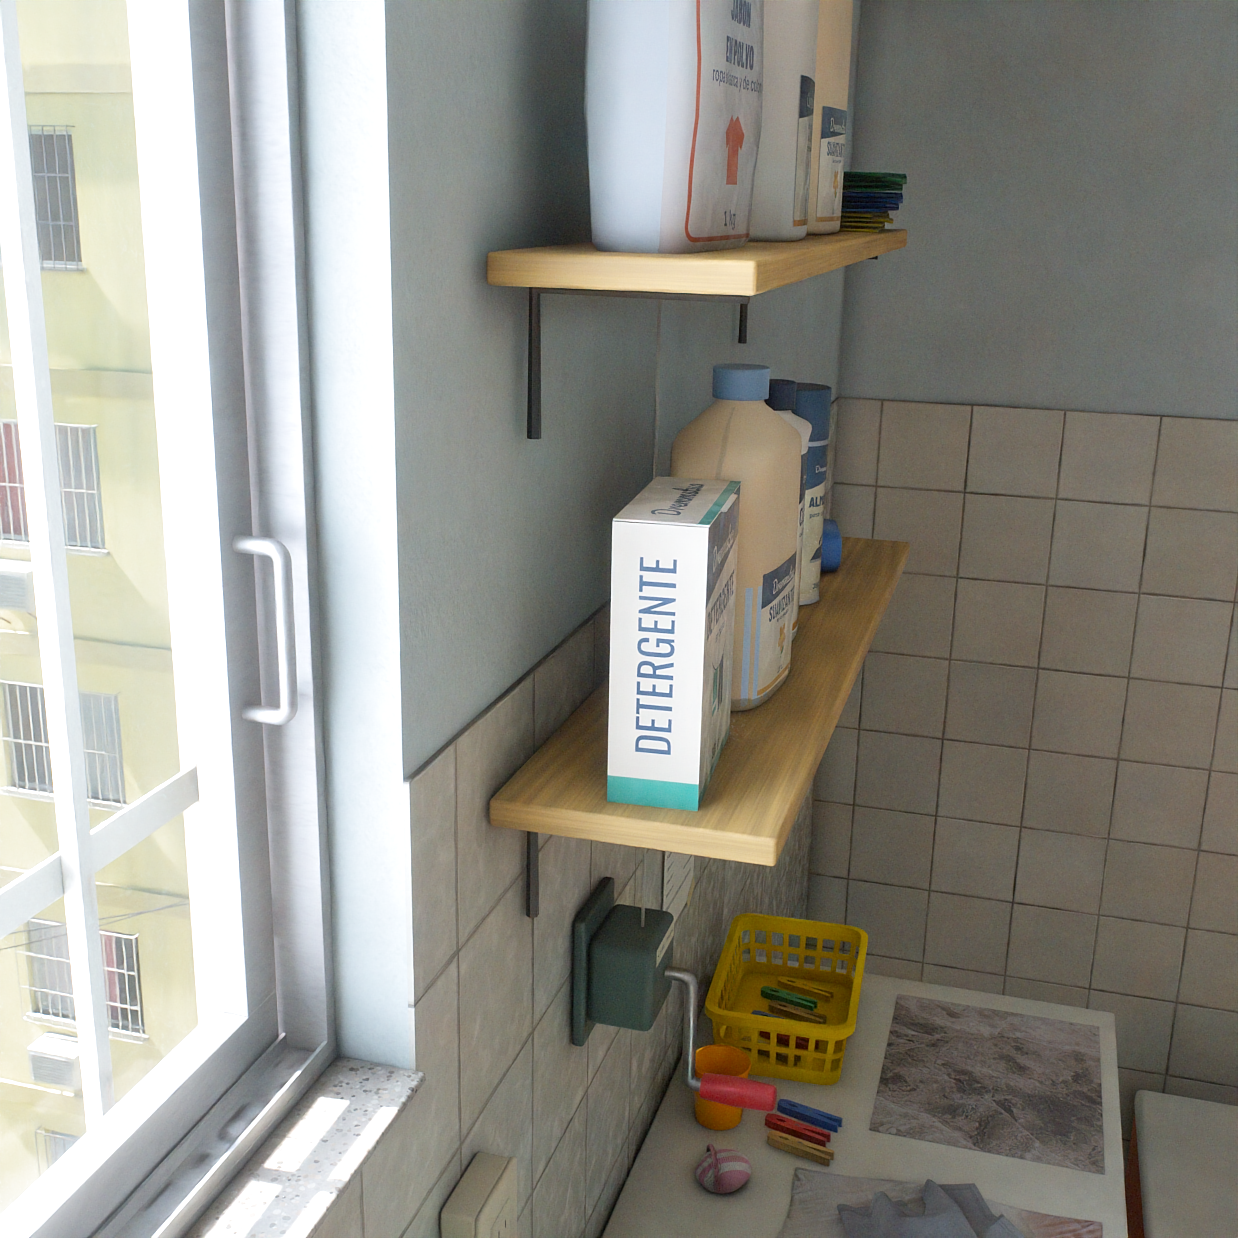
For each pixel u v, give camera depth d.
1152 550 2.442
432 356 0.847
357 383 0.806
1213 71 2.232
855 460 2.541
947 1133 1.591
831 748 2.696
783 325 1.946
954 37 2.321
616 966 1.232
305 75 0.767
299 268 0.789
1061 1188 1.509
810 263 1.028
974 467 2.487
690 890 1.682
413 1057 0.919
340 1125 0.864
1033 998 2.716
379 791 0.873
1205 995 2.621
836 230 1.407
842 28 1.328
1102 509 2.447
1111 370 2.388
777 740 1.109
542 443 1.050
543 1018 1.180
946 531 2.530
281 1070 0.906
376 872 0.889
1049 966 2.690
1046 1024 1.805
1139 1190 2.397
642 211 0.905
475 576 0.948
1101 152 2.306
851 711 2.666
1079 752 2.568
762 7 0.996
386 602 0.837
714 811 0.981
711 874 1.817
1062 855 2.627
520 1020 1.121
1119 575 2.468
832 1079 1.674
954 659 2.586
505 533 0.994
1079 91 2.291
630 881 1.416
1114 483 2.430
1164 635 2.473
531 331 0.973
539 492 1.054
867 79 2.374
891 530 2.556
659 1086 1.642
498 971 1.059
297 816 0.880
